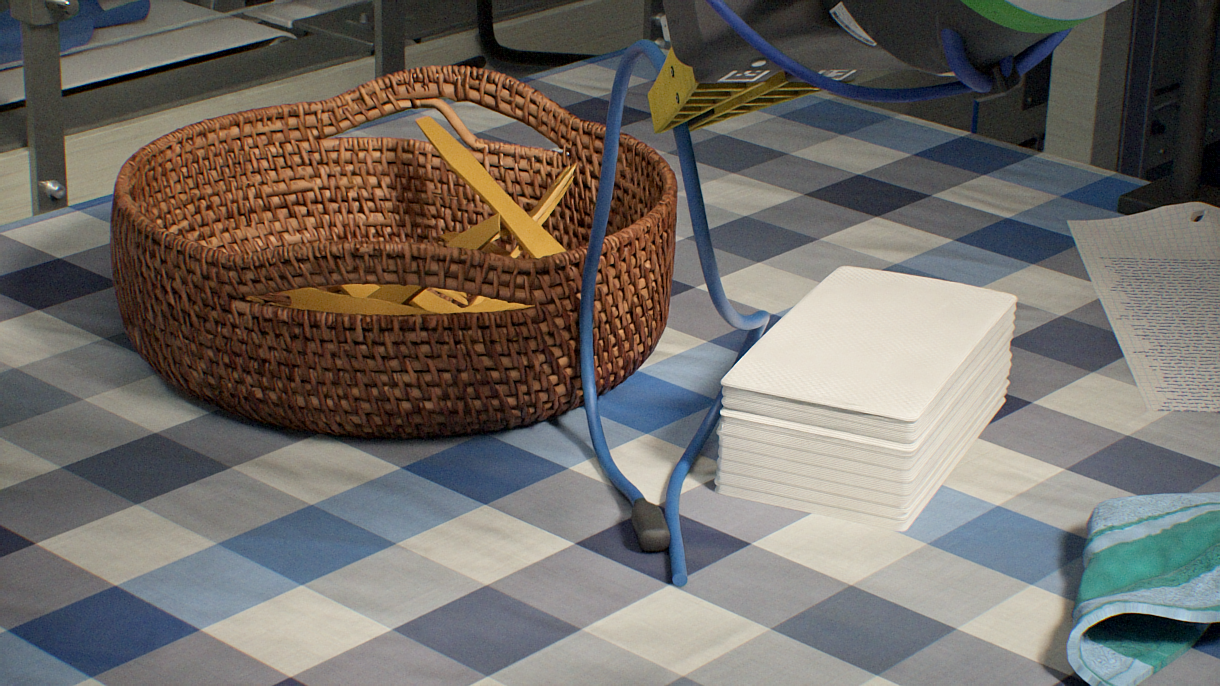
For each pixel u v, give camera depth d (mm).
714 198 1706
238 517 1264
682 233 1644
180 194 1508
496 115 1856
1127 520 1225
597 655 1149
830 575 1224
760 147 1806
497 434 1360
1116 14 2109
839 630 1176
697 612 1188
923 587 1216
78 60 1995
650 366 1447
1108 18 2101
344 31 2090
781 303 1539
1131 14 2127
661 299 1411
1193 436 1380
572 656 1148
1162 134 3027
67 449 1329
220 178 1528
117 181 1409
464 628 1168
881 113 1884
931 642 1168
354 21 2107
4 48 1993
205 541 1240
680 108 1101
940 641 1169
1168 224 1662
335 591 1197
